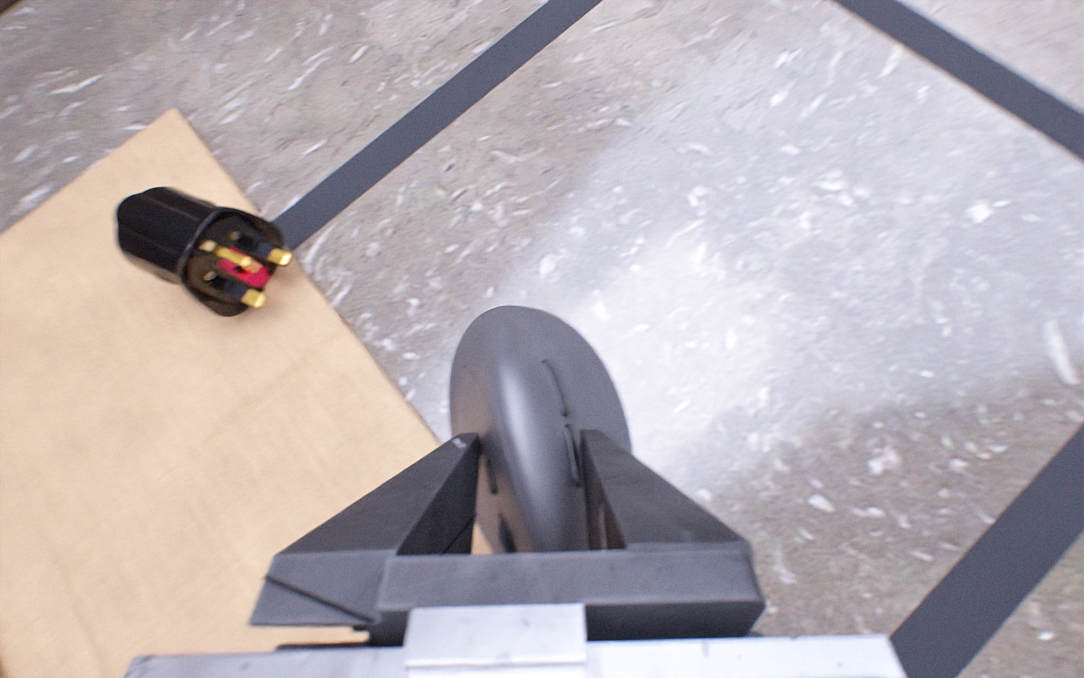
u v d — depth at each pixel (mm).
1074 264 221
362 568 75
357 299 254
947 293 223
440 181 268
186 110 300
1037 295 219
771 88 261
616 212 252
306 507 224
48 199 293
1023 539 195
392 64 293
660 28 279
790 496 208
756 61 267
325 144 283
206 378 246
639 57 275
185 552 224
